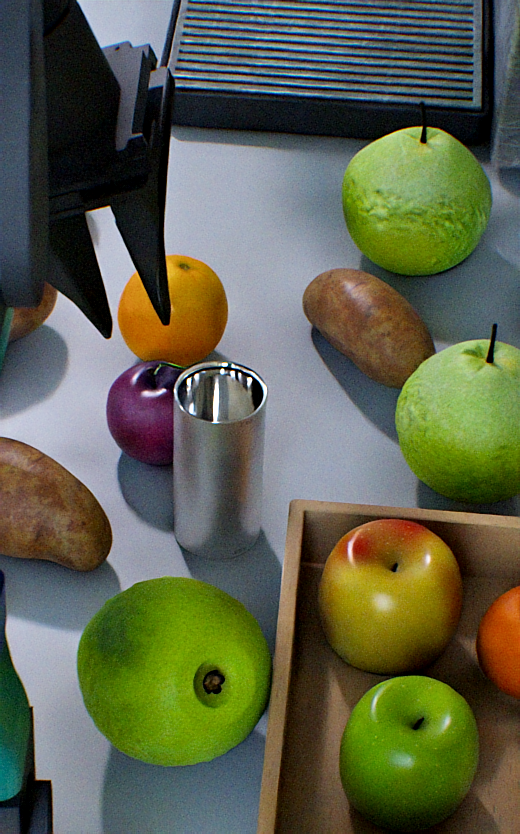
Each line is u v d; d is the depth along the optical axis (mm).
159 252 923
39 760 944
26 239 585
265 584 1028
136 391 1053
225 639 892
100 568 1033
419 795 866
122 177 865
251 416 969
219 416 1022
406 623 923
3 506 1006
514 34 1201
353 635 935
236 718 898
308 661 968
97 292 930
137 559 1038
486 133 1322
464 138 1301
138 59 894
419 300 1196
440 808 878
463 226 1164
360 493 1077
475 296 1200
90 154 864
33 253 593
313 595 999
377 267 1217
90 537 1006
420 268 1183
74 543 1003
